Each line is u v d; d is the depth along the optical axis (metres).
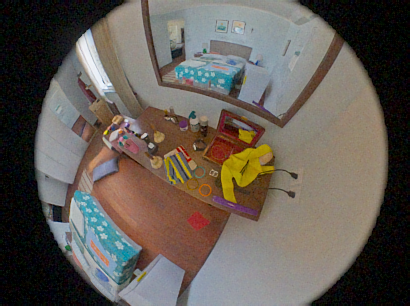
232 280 0.324
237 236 0.695
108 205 1.084
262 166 0.612
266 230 0.434
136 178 1.339
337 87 0.116
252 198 0.556
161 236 1.057
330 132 0.243
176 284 0.510
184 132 0.698
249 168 0.621
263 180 0.602
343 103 0.134
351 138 0.123
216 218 1.227
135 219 1.096
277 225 0.379
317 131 0.326
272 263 0.233
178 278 0.630
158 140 0.647
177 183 0.565
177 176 0.573
